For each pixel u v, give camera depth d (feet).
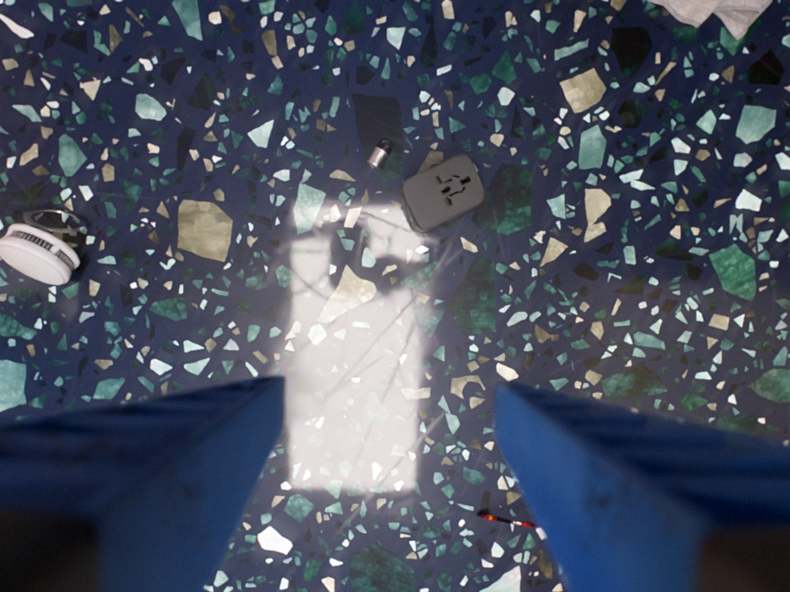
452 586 1.993
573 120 1.847
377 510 1.963
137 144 1.837
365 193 1.860
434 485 1.957
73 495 0.167
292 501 1.956
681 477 0.175
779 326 1.920
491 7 1.810
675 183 1.870
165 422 0.235
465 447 1.946
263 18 1.805
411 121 1.841
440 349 1.913
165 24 1.803
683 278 1.900
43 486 0.167
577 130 1.850
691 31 1.825
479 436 1.943
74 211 1.854
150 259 1.872
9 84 1.814
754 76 1.841
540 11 1.813
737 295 1.908
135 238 1.865
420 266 1.885
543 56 1.827
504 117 1.843
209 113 1.830
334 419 1.931
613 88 1.839
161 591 0.172
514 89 1.835
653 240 1.887
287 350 1.906
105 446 0.201
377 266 1.883
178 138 1.836
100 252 1.868
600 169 1.863
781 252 1.896
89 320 1.888
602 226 1.880
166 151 1.840
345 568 1.981
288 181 1.854
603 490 0.192
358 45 1.816
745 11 1.784
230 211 1.860
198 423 0.235
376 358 1.913
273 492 1.952
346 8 1.805
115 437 0.204
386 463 1.948
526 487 0.293
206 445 0.212
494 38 1.819
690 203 1.877
